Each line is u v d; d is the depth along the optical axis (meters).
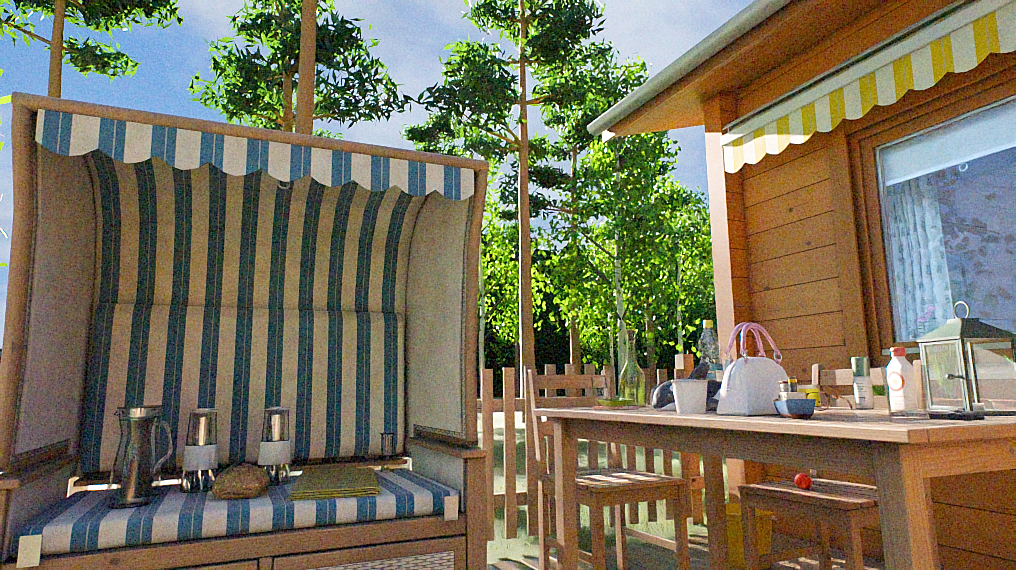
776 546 3.176
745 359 1.521
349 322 2.484
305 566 1.643
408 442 2.385
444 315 2.155
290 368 2.362
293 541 1.649
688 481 3.671
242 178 2.193
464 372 1.971
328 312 2.479
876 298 3.039
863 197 3.111
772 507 2.154
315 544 1.669
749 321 3.681
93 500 1.820
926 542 1.067
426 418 2.290
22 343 1.520
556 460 2.113
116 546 1.523
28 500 1.576
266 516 1.654
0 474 1.516
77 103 1.528
